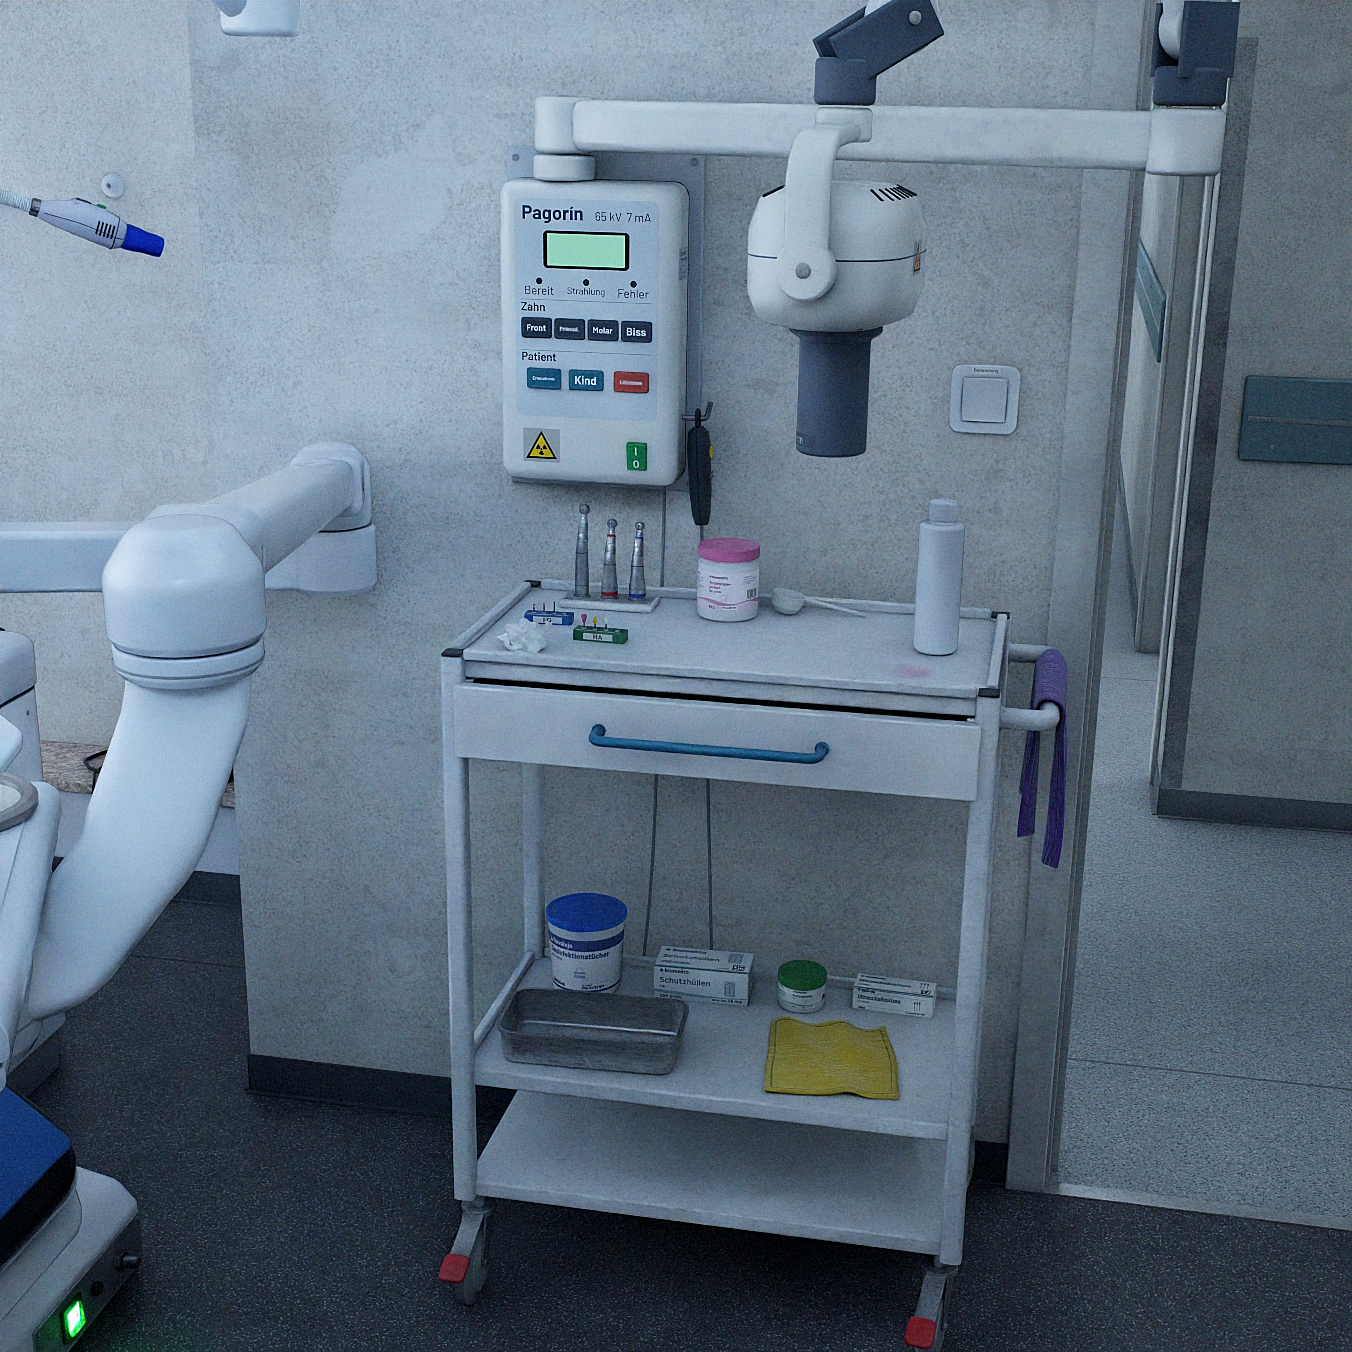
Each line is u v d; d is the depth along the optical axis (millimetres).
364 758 2486
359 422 2347
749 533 2289
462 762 2030
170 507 1372
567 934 2294
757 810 2395
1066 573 2211
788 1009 2301
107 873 1251
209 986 2987
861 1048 2195
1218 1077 2760
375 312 2301
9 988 1036
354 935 2570
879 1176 2223
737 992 2309
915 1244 2107
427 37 2189
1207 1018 2937
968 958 1977
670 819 2424
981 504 2221
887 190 1656
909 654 2046
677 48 2136
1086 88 2062
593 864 2465
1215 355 3481
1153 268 5667
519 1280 2262
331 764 2499
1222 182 3389
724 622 2158
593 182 2116
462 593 2388
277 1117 2611
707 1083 2132
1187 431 3701
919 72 2092
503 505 2342
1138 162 1789
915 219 1681
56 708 3442
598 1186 2194
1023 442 2190
